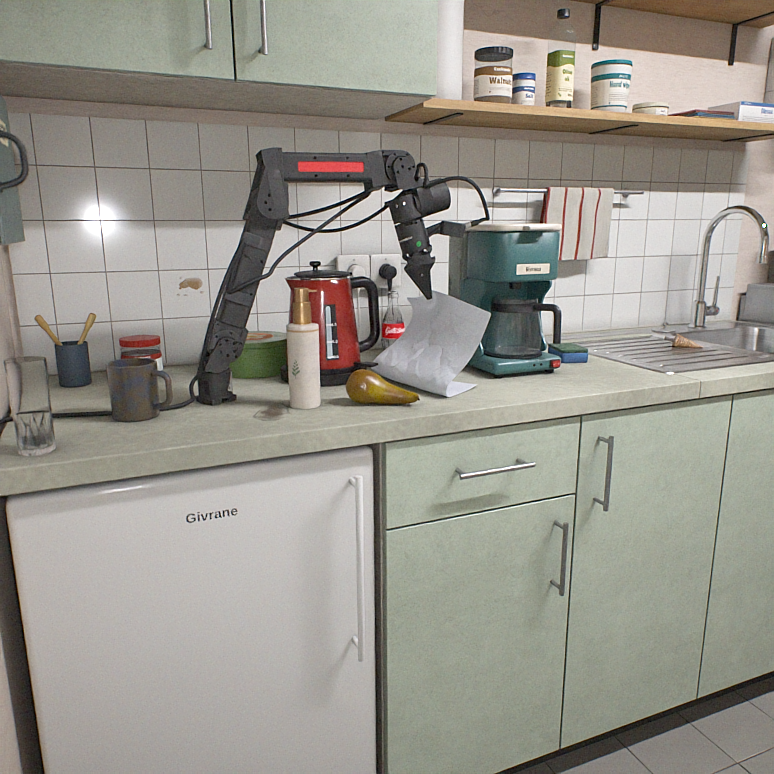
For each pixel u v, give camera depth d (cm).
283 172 115.0
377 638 123.6
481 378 138.5
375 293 141.7
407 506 115.3
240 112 148.4
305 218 158.3
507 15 168.3
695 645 154.9
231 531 104.9
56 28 105.2
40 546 94.1
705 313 201.0
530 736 139.8
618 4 177.5
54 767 101.9
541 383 133.9
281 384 134.1
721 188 207.5
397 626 120.1
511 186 178.3
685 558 147.0
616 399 127.6
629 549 139.4
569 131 180.8
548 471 126.2
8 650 100.8
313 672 116.6
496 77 153.3
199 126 144.8
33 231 136.8
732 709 170.7
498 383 134.1
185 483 100.3
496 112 149.7
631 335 191.4
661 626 148.7
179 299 151.0
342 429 106.1
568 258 183.5
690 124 171.6
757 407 145.5
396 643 120.8
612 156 189.0
